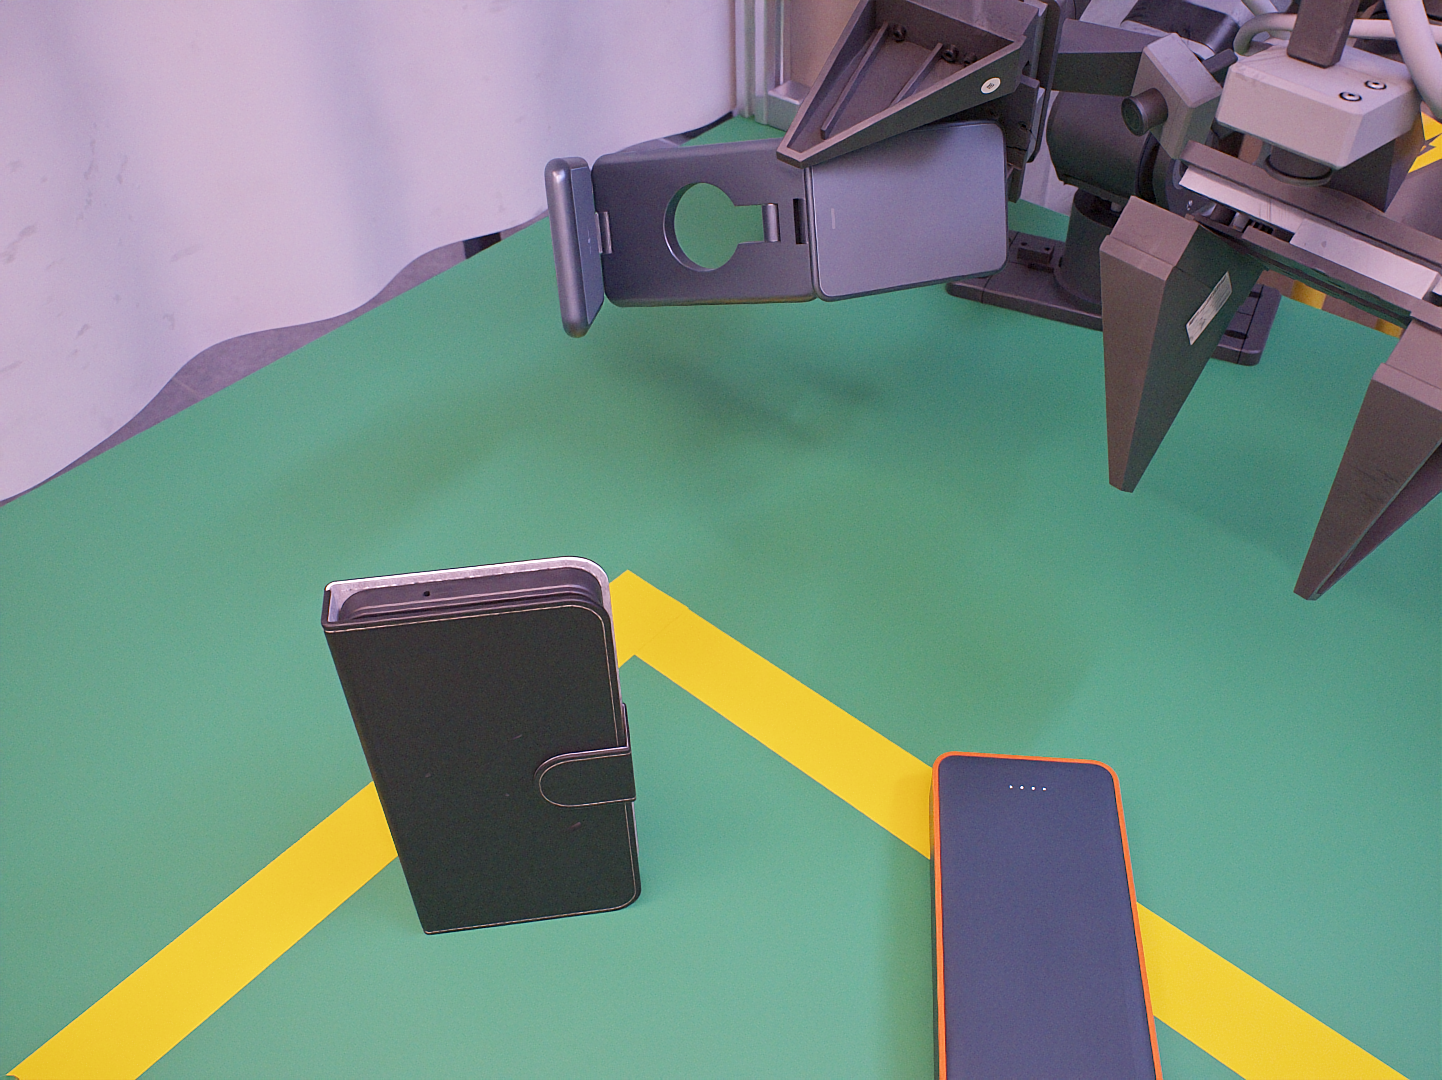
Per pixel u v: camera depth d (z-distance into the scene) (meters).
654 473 0.709
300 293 0.807
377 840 0.543
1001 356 0.779
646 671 0.607
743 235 0.885
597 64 0.919
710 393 0.759
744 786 0.559
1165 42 0.541
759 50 0.964
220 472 0.717
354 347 0.800
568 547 0.668
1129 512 0.678
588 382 0.769
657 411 0.748
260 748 0.580
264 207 0.766
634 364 0.781
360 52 0.771
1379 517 0.425
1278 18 0.393
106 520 0.691
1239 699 0.588
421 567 0.660
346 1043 0.481
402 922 0.516
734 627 0.626
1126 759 0.565
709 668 0.607
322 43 0.739
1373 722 0.577
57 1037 0.484
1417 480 0.418
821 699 0.593
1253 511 0.677
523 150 0.874
